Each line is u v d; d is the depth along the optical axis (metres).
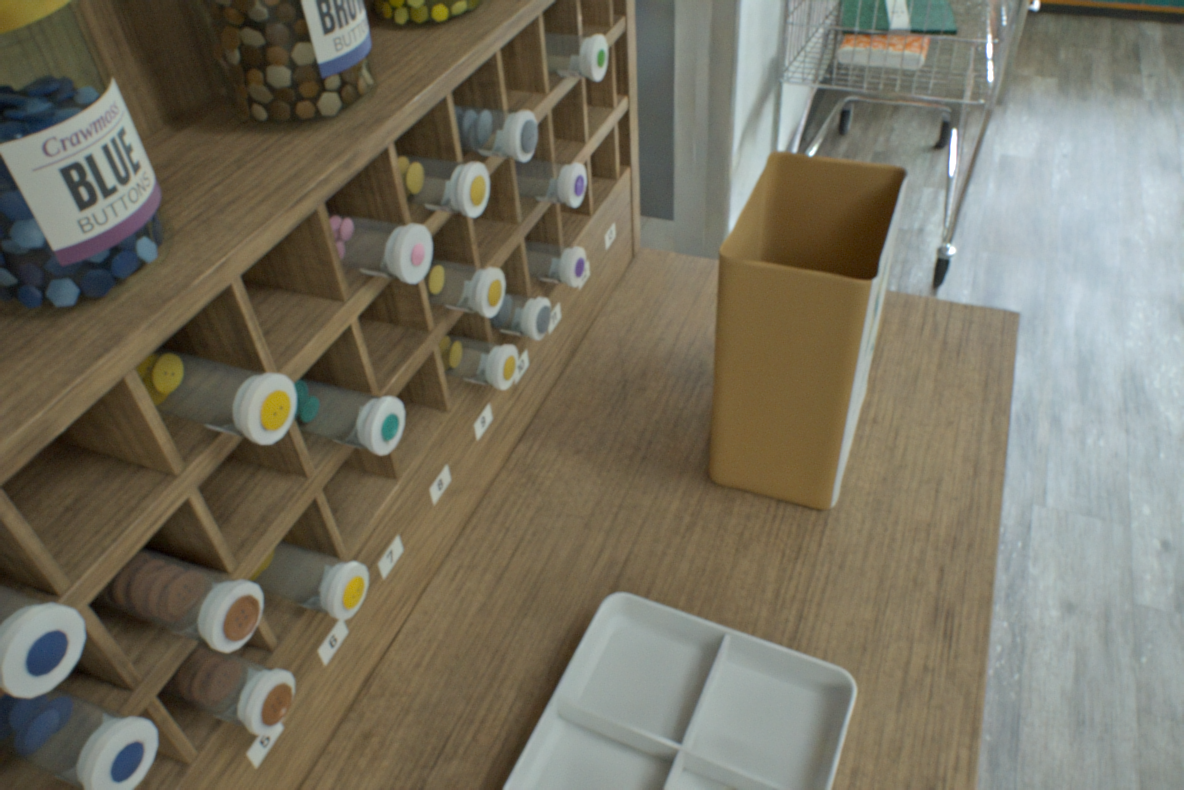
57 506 0.369
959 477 0.664
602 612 0.569
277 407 0.383
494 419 0.666
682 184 2.169
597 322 0.823
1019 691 1.547
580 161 0.715
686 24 1.912
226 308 0.397
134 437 0.370
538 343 0.715
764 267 0.532
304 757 0.518
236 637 0.385
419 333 0.552
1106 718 1.504
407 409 0.603
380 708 0.553
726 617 0.587
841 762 0.512
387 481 0.555
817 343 0.554
